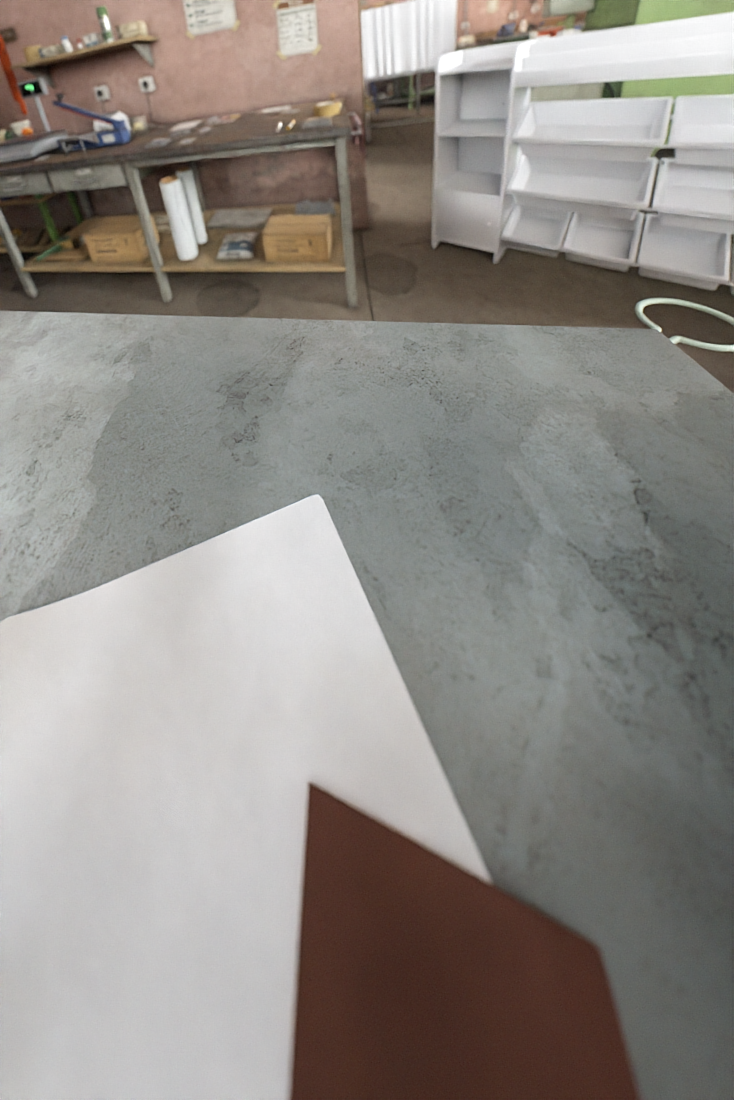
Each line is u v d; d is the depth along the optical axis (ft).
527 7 16.958
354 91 6.431
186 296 6.276
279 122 5.021
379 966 0.382
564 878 0.407
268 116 6.033
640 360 0.959
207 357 1.246
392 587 0.646
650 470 0.737
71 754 0.540
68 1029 0.381
